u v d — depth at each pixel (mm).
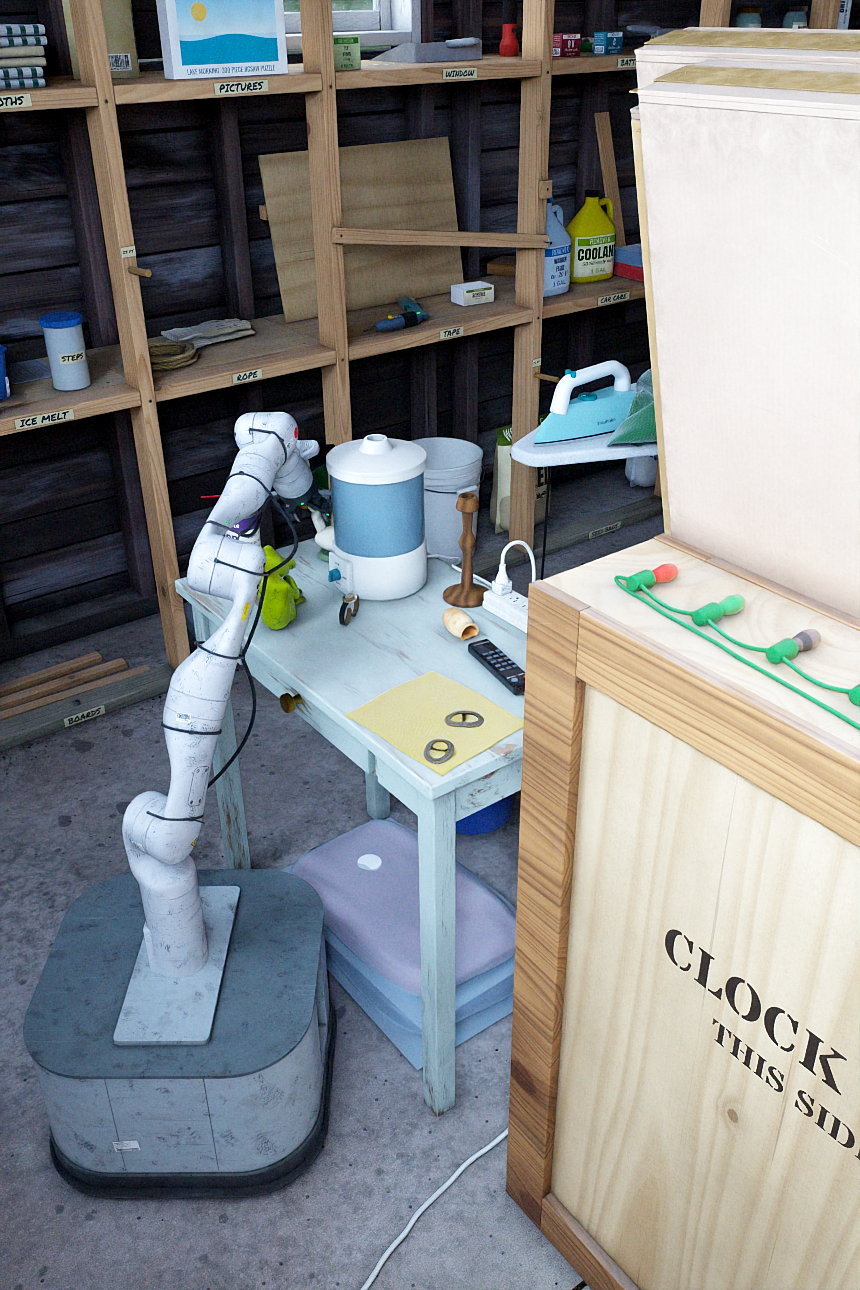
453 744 1670
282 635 1963
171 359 2925
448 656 1893
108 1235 1802
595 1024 1507
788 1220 1300
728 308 1134
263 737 3003
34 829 2684
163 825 1700
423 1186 1869
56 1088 1749
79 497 3399
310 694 1811
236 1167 1822
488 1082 2045
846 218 975
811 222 1005
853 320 1022
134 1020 1789
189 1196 1843
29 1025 1795
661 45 1181
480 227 3893
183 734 1691
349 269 3426
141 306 2709
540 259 3394
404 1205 1840
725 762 1121
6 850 2619
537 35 3103
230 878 2088
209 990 1840
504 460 3955
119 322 2764
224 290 3413
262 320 3381
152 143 3112
